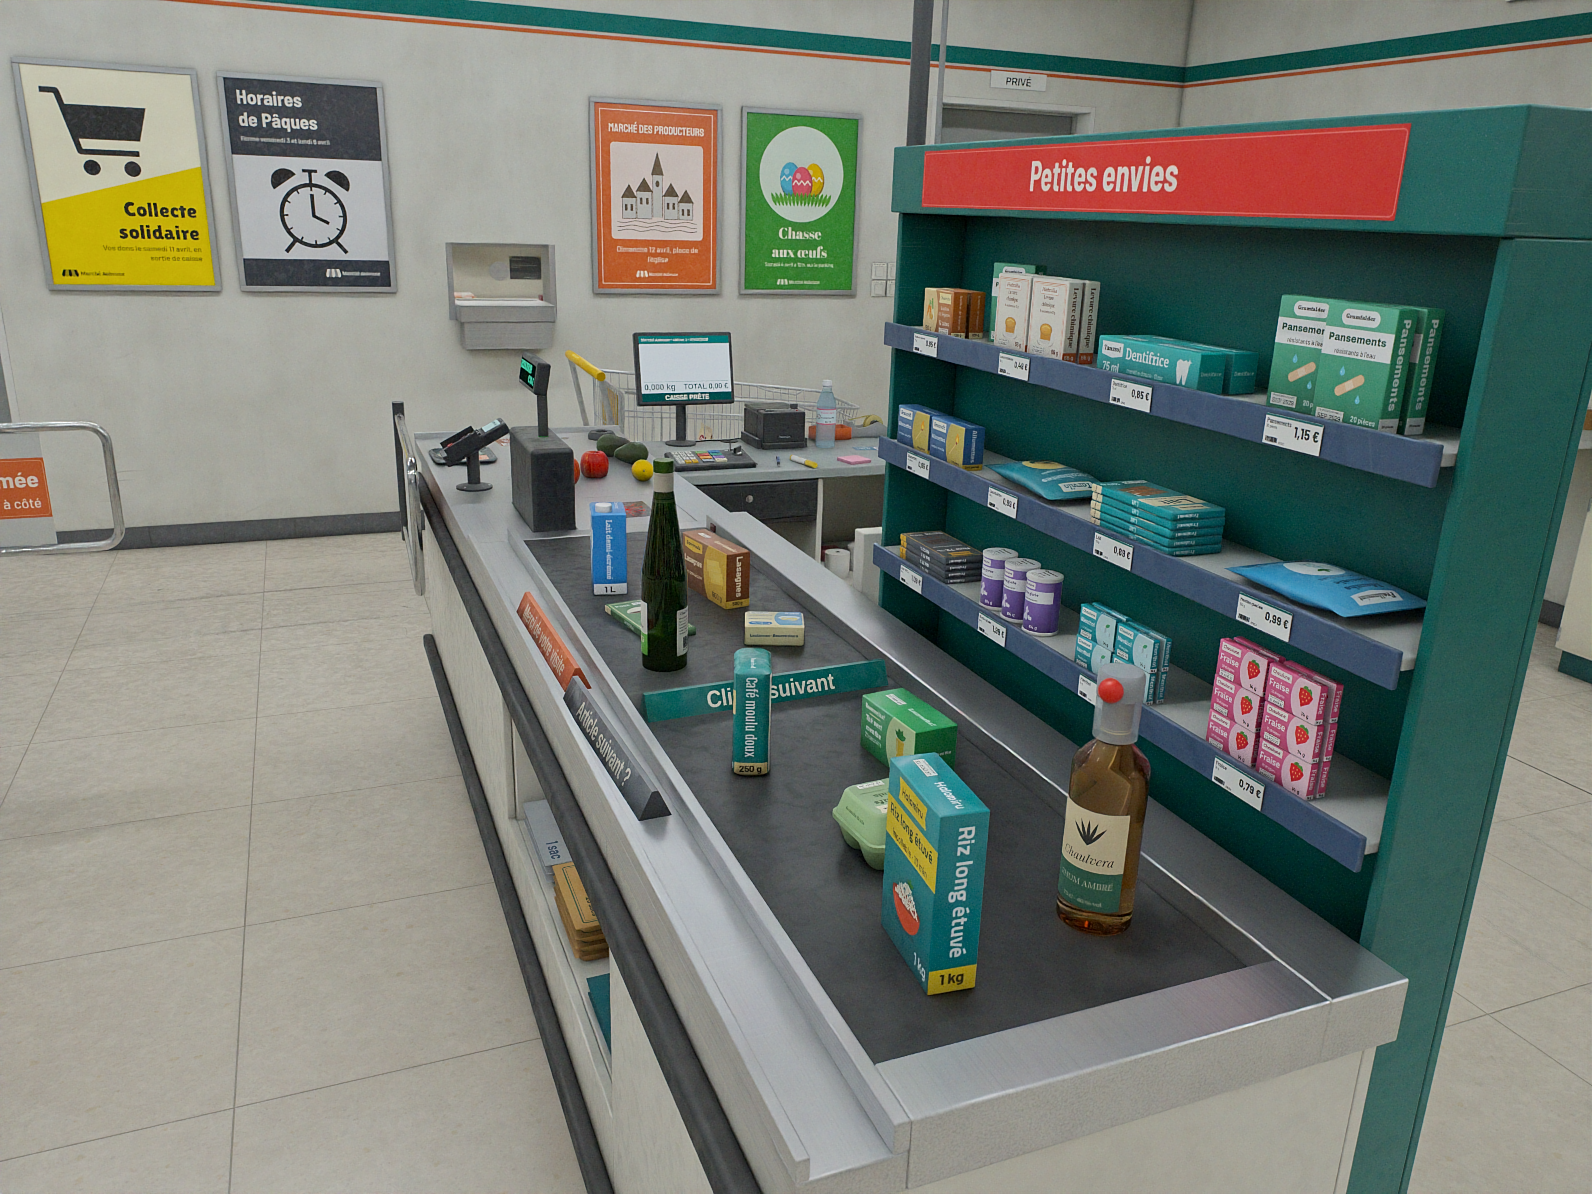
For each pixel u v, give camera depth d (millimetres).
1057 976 1169
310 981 2491
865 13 5939
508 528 2558
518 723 1951
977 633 2077
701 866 1339
